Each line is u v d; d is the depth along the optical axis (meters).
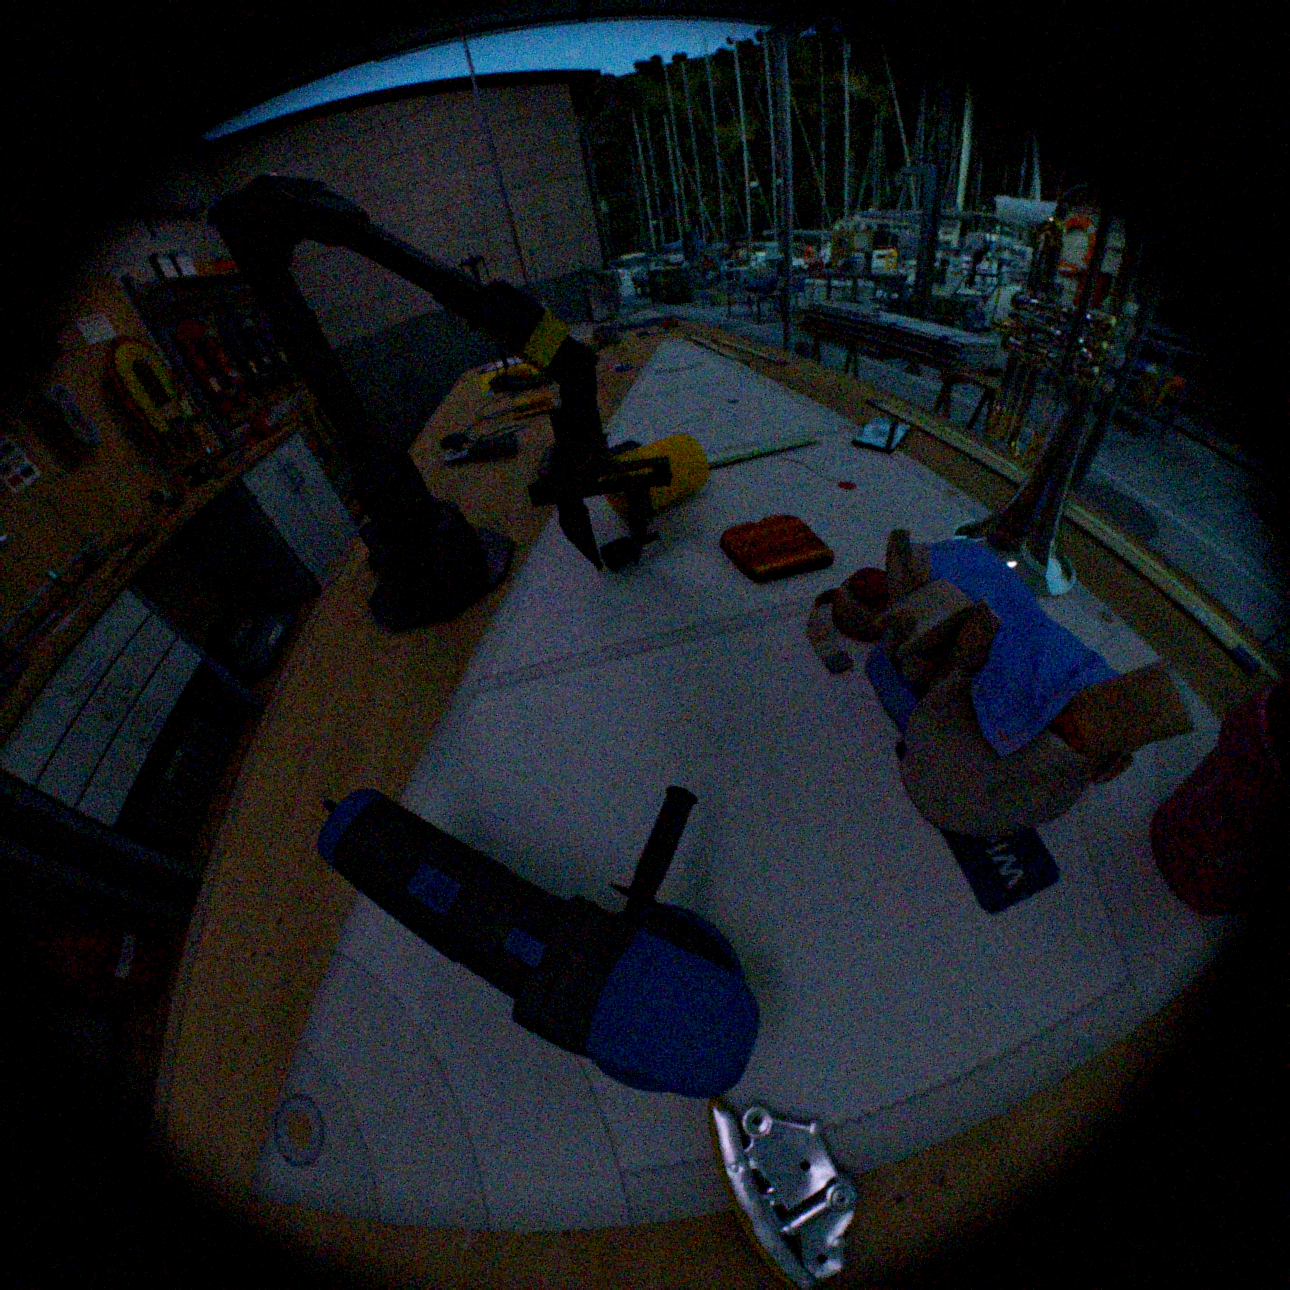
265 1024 0.221
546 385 1.229
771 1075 0.179
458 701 0.395
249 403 2.083
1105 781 0.167
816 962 0.213
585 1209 0.146
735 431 0.716
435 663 0.438
